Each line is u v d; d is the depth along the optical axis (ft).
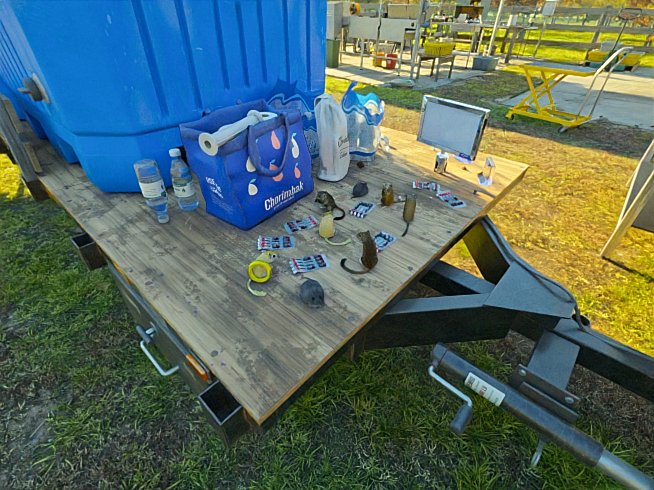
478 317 3.046
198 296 2.616
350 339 2.437
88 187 4.078
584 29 29.185
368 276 2.850
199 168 3.211
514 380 2.701
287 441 3.495
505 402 2.522
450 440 3.518
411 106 15.383
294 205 3.826
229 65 3.947
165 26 3.297
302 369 2.113
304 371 2.102
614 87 20.107
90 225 3.400
